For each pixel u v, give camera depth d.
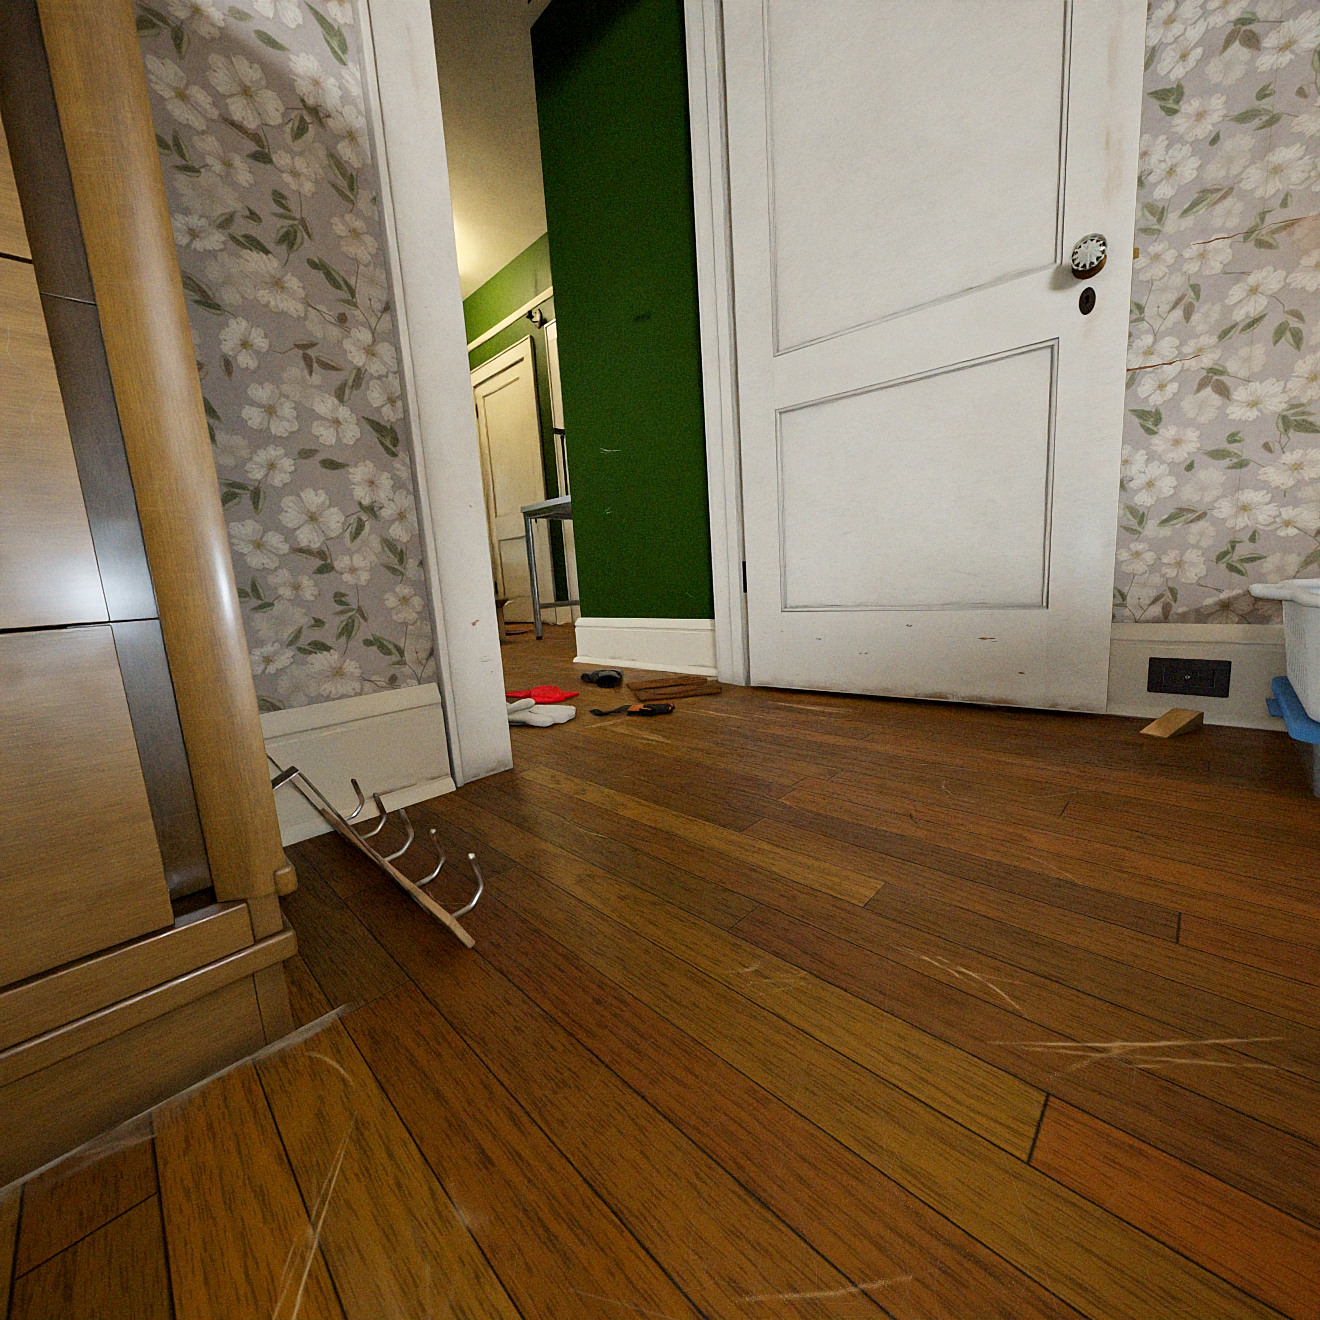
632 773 0.977
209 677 0.383
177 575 0.372
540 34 1.989
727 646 1.683
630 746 1.133
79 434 0.365
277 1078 0.401
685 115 1.630
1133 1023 0.401
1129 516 1.106
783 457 1.433
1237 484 0.997
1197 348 1.006
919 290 1.188
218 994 0.406
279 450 0.771
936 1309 0.255
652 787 0.906
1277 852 0.607
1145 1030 0.395
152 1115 0.378
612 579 2.169
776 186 1.337
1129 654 1.123
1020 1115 0.341
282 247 0.760
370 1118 0.366
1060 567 1.105
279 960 0.420
